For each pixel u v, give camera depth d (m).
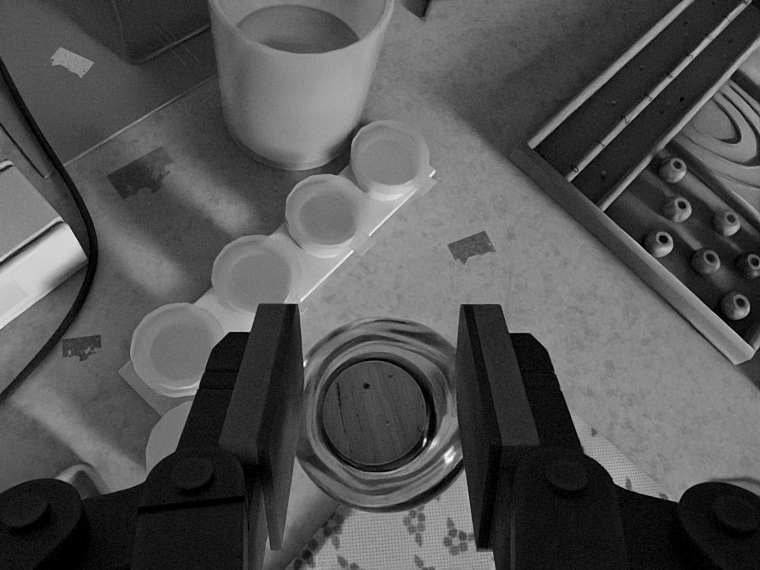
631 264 0.320
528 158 0.325
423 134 0.333
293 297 0.287
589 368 0.300
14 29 0.316
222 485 0.078
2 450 0.248
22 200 0.249
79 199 0.286
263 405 0.092
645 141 0.349
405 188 0.307
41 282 0.262
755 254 0.322
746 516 0.072
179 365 0.255
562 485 0.076
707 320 0.307
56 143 0.297
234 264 0.274
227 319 0.279
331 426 0.096
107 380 0.264
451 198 0.322
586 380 0.298
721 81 0.367
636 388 0.300
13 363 0.261
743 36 0.393
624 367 0.303
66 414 0.257
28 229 0.245
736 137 0.361
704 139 0.356
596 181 0.334
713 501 0.076
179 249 0.290
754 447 0.299
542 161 0.324
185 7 0.337
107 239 0.286
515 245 0.318
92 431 0.256
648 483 0.283
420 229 0.313
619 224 0.326
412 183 0.318
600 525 0.073
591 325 0.309
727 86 0.374
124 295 0.278
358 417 0.097
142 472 0.254
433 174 0.326
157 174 0.302
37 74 0.309
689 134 0.356
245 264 0.276
